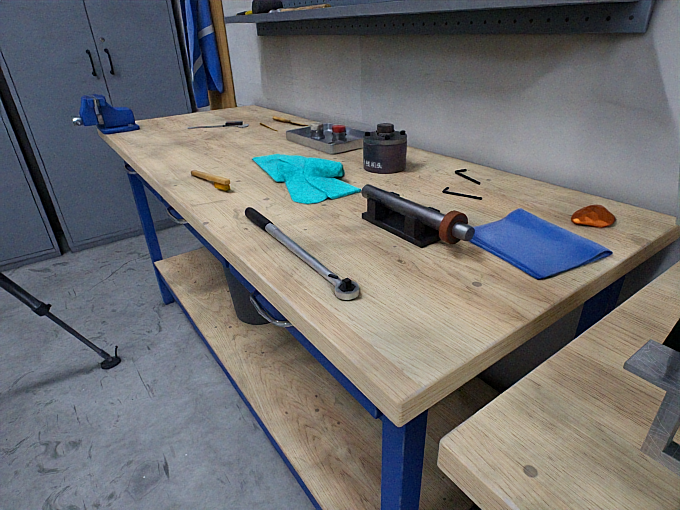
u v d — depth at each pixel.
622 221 0.767
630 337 0.491
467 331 0.510
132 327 1.944
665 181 0.777
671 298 0.556
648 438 0.300
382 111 1.339
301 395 1.232
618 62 0.781
